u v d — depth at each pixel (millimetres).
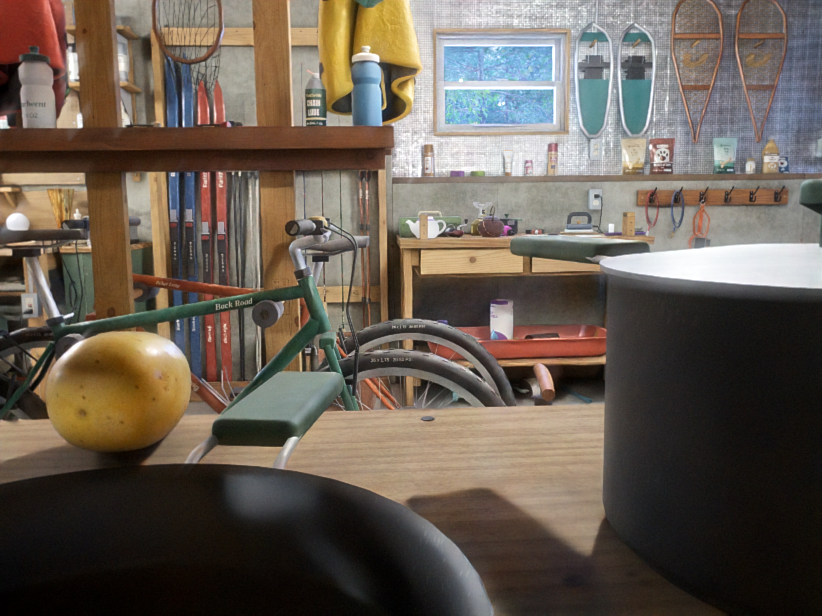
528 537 273
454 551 178
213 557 239
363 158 1852
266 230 1882
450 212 4203
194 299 4012
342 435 396
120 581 234
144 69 4003
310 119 1779
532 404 3840
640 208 4262
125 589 232
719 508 211
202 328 4213
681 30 4249
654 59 4181
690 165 4362
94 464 356
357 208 4170
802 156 4388
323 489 223
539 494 313
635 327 237
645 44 4248
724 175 4276
